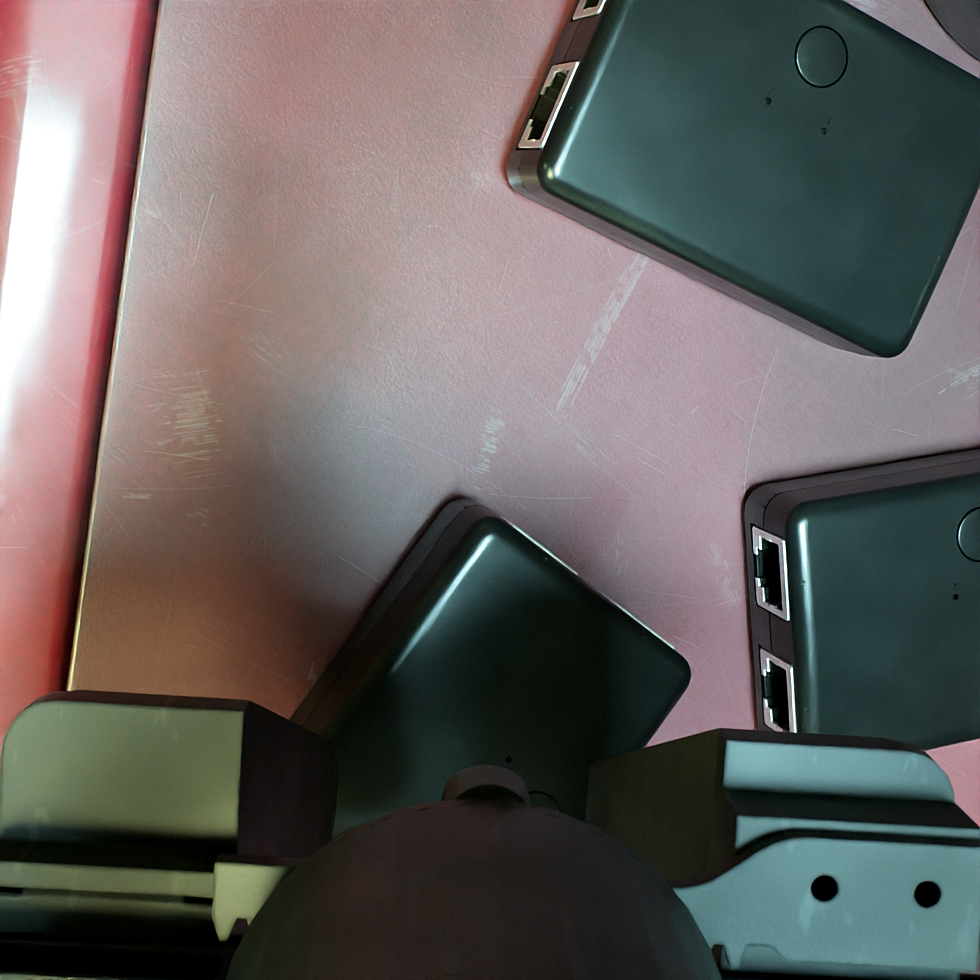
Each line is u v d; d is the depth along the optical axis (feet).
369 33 0.978
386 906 0.507
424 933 0.479
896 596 1.057
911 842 0.639
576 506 1.065
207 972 0.643
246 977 0.531
